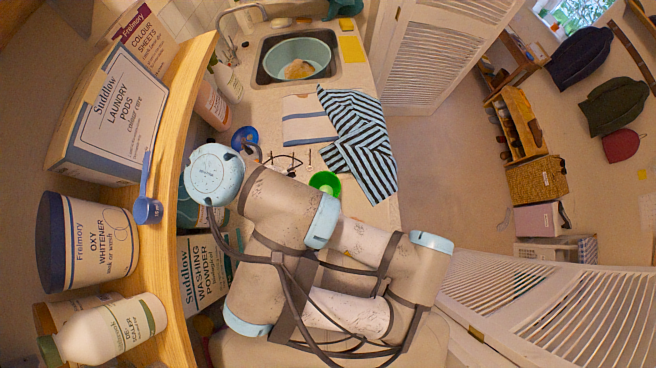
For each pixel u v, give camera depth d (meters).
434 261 0.198
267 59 0.735
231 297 0.142
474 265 0.844
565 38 0.574
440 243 0.204
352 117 0.581
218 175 0.141
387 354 0.154
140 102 0.173
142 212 0.169
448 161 1.518
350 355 0.147
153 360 0.120
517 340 0.208
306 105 0.617
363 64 0.680
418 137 1.577
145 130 0.188
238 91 0.598
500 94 1.409
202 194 0.137
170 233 0.185
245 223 0.519
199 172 0.139
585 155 0.680
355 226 0.282
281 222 0.156
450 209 1.404
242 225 0.518
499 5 0.466
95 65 0.097
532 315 0.259
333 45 0.712
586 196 0.677
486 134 1.603
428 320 0.265
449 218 1.384
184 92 0.235
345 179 0.555
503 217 1.367
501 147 1.566
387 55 0.920
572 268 0.313
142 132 0.182
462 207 1.406
